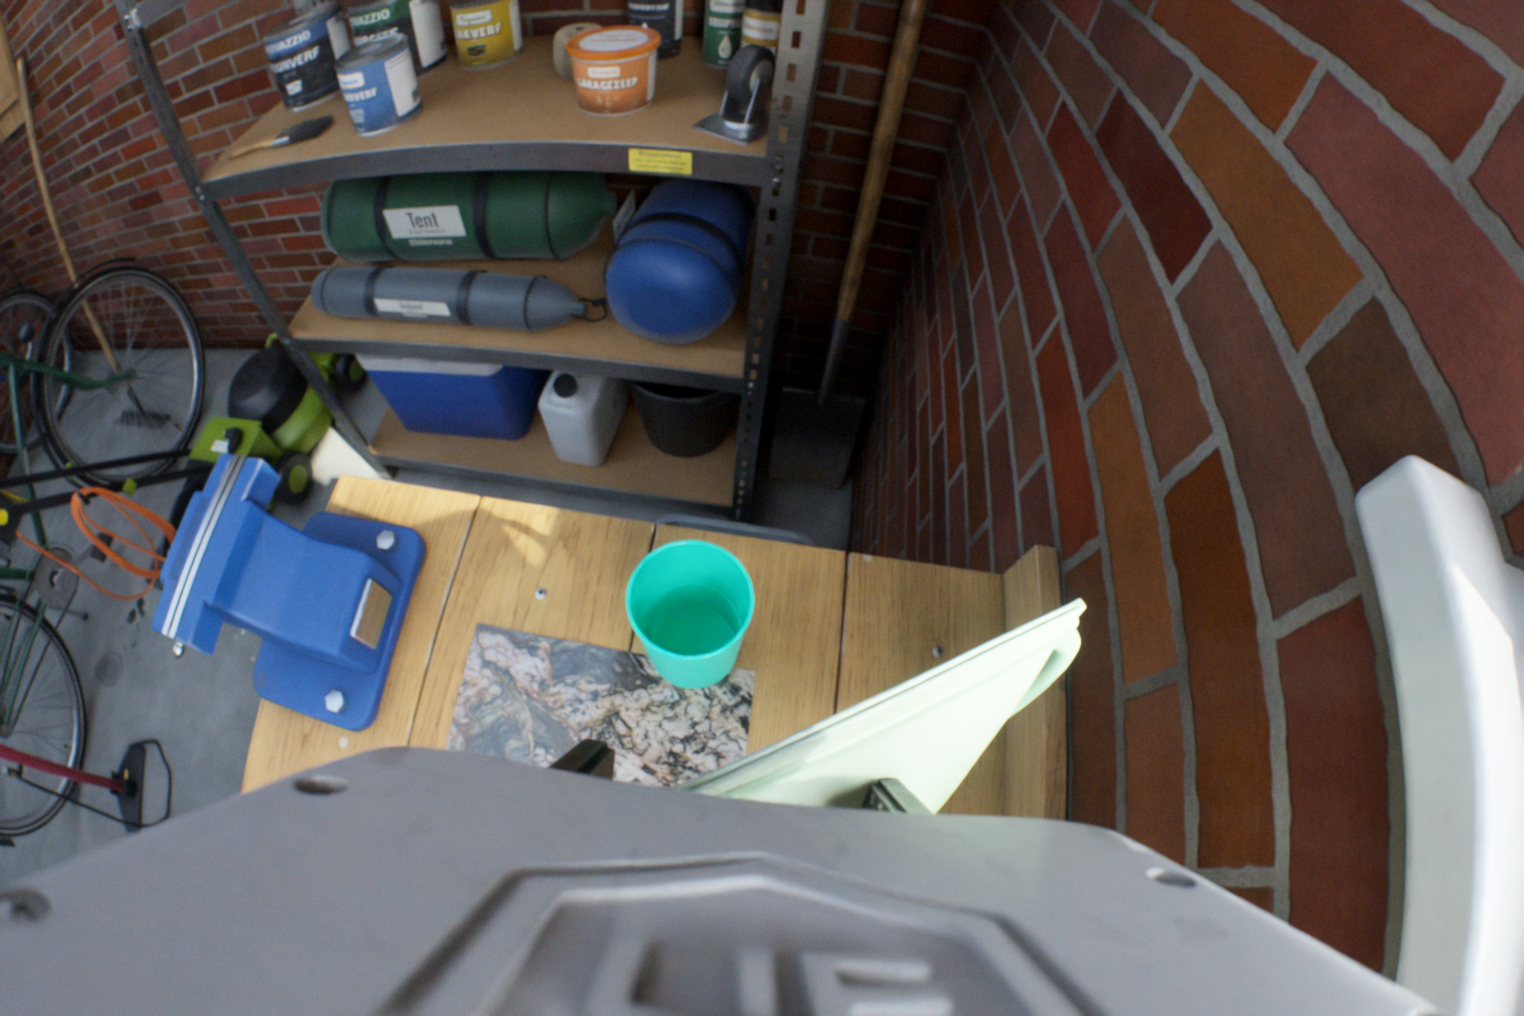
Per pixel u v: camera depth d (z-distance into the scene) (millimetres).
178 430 1381
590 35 571
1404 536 110
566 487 1354
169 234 1042
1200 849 226
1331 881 143
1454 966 52
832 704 432
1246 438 248
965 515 675
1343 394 183
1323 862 151
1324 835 156
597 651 428
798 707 428
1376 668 153
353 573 357
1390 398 156
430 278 879
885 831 59
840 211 1094
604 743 128
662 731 408
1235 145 240
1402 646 106
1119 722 325
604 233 1095
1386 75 118
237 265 725
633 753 399
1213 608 261
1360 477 173
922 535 841
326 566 354
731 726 416
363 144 585
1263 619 223
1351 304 174
